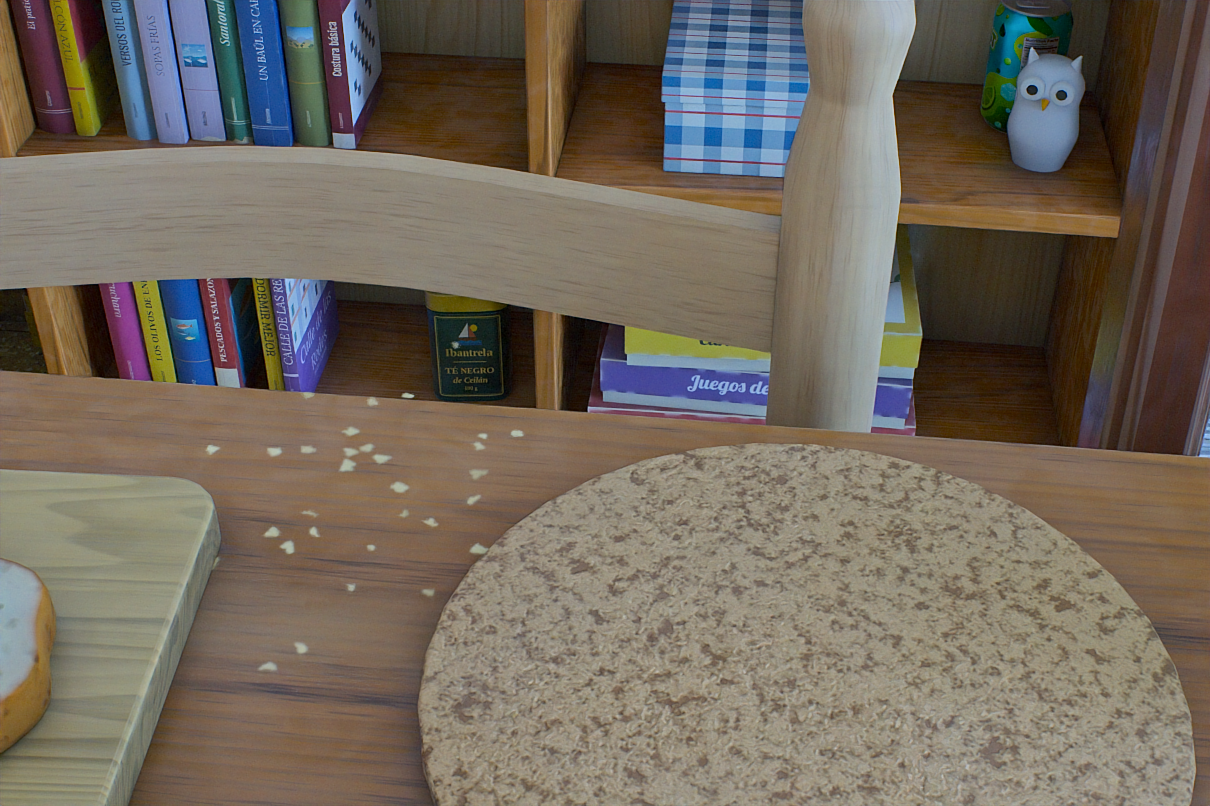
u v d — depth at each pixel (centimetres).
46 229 53.2
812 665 38.5
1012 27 136.1
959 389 161.2
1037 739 36.7
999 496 43.3
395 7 152.0
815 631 39.4
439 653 38.8
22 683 35.5
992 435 155.5
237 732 38.1
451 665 38.5
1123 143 134.6
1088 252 146.5
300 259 53.7
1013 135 136.0
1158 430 53.8
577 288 52.3
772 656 38.7
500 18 151.5
